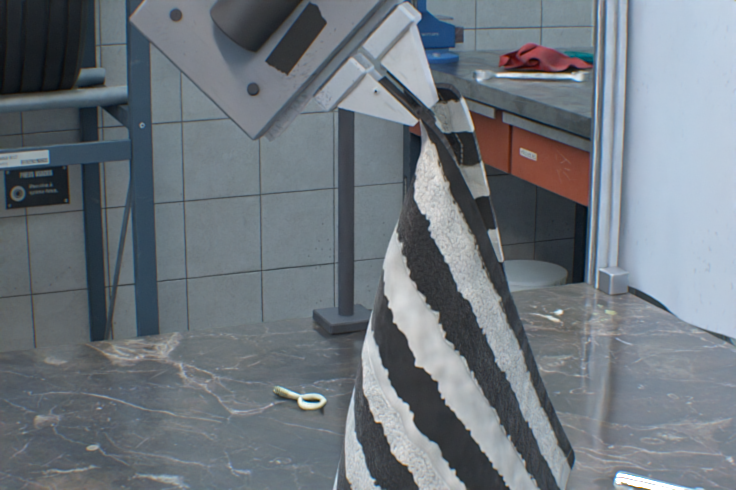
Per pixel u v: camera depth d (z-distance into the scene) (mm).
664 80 1507
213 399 1257
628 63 1570
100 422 1196
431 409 641
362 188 3438
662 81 1511
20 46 2434
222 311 3373
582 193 2534
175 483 1074
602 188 1583
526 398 681
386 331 646
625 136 1596
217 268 3339
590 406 1242
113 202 3193
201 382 1301
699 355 1378
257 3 610
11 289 3145
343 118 1413
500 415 660
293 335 1442
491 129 2870
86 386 1284
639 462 1115
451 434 643
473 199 638
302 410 1233
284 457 1129
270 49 628
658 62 1514
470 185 671
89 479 1076
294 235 3397
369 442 655
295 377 1317
